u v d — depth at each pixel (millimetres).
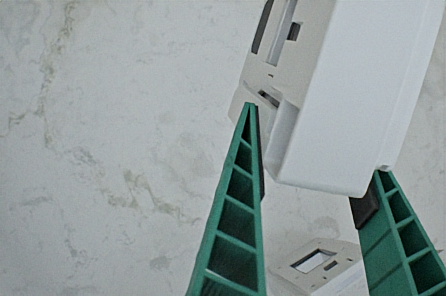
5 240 318
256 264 73
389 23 89
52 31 398
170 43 433
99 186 363
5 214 326
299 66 94
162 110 407
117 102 396
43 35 394
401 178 456
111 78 402
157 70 419
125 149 383
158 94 411
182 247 367
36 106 369
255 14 474
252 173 93
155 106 406
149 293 342
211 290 70
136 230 360
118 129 387
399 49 91
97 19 418
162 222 370
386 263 89
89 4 420
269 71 146
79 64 396
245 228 87
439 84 518
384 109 91
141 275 346
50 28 399
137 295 338
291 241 398
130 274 344
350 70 88
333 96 87
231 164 93
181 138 403
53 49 393
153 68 418
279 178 86
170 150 396
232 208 85
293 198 414
